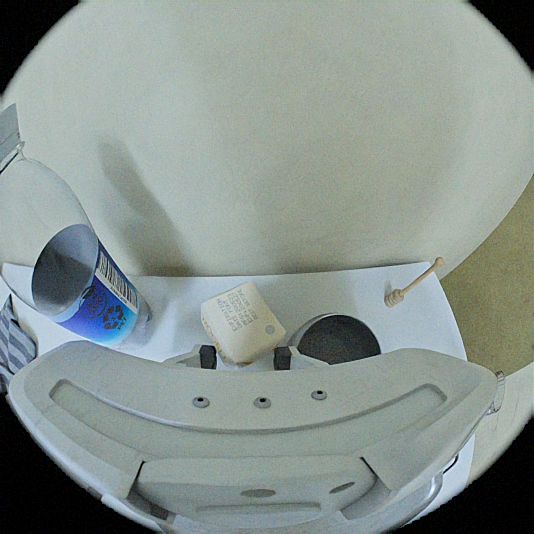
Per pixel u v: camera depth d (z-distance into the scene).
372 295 0.247
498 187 0.183
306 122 0.110
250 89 0.088
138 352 0.144
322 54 0.073
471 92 0.069
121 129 0.084
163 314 0.177
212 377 0.064
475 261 0.431
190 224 0.166
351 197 0.172
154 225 0.158
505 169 0.144
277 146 0.123
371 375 0.064
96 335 0.084
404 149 0.131
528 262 0.198
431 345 0.206
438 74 0.069
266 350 0.096
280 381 0.065
